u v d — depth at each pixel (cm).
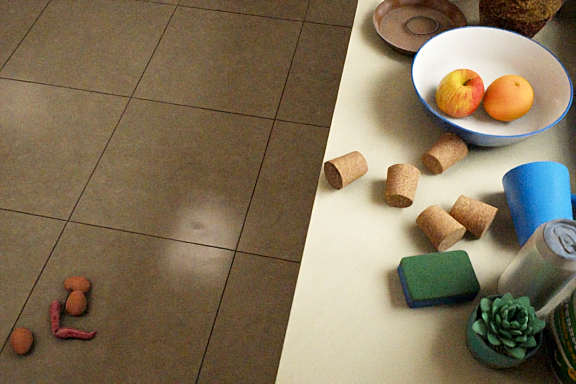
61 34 242.2
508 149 88.7
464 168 86.7
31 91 222.8
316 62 229.7
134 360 160.2
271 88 221.7
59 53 235.3
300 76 225.2
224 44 237.0
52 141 207.7
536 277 64.8
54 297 171.8
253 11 249.2
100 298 171.3
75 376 157.9
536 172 75.7
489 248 78.6
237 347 161.7
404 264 73.9
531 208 74.5
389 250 78.7
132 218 187.7
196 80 224.9
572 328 62.9
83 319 167.6
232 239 182.2
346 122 92.6
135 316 167.7
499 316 63.5
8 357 161.4
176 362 159.6
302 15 247.0
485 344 64.2
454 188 84.6
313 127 209.5
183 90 221.8
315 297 74.8
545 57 90.2
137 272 176.1
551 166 75.8
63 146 206.2
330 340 71.4
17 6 253.8
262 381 156.1
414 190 80.6
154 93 221.1
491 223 81.0
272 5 251.3
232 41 238.0
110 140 207.5
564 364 65.2
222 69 228.3
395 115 93.3
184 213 188.4
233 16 247.4
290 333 72.0
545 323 70.5
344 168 81.5
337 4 250.8
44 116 214.9
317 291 75.3
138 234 184.0
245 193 192.7
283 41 237.5
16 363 160.4
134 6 252.4
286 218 186.5
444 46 93.9
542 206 73.8
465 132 81.6
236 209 188.9
